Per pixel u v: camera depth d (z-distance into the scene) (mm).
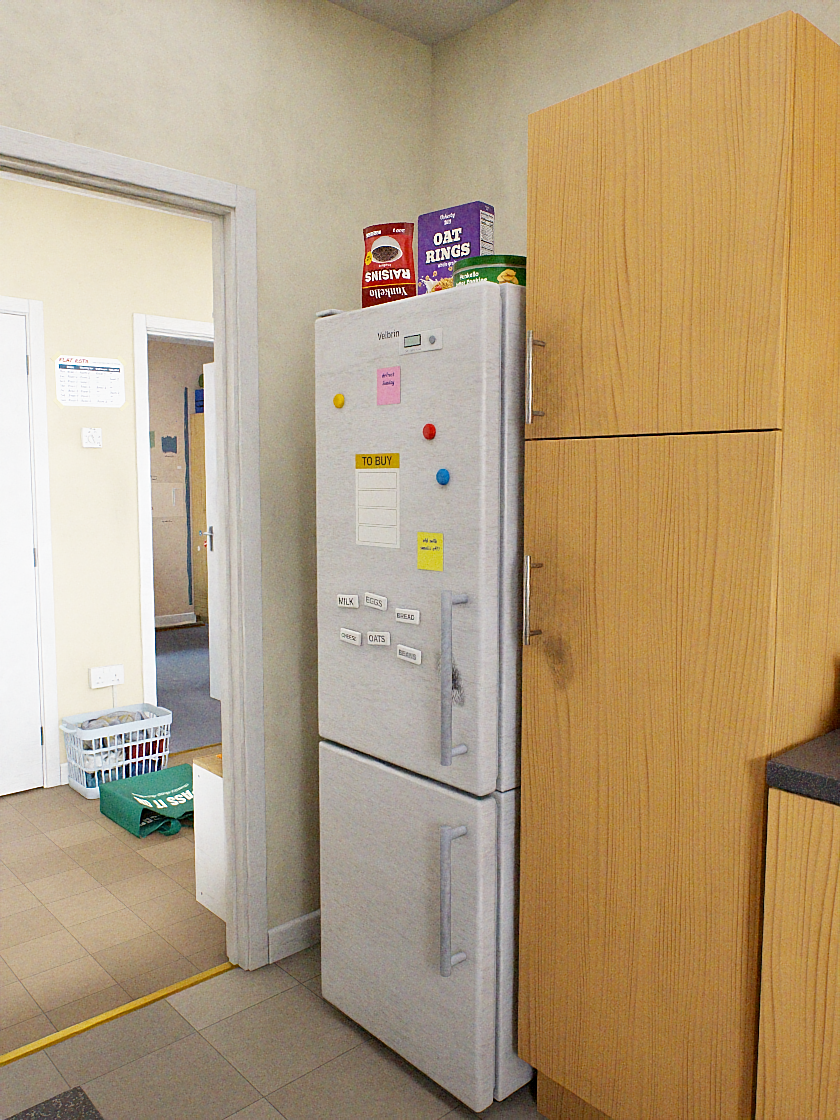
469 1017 1753
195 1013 2155
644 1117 1540
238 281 2179
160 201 2082
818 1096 1263
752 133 1289
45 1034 2070
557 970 1672
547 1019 1698
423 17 2399
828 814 1229
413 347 1757
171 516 7800
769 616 1315
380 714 1910
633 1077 1553
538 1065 1723
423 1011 1860
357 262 2438
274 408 2289
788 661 1362
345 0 2312
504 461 1681
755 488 1319
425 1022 1858
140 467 3905
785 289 1278
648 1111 1532
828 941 1239
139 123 1996
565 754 1626
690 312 1382
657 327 1428
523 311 1684
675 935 1471
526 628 1622
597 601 1551
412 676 1822
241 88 2163
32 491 3613
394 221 2518
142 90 1995
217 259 2207
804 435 1347
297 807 2423
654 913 1499
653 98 1408
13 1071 1939
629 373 1473
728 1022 1405
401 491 1814
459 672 1716
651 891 1501
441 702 1670
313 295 2347
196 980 2290
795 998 1281
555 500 1608
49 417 3639
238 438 2223
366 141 2431
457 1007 1779
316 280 2351
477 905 1719
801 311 1314
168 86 2036
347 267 2417
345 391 1935
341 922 2068
